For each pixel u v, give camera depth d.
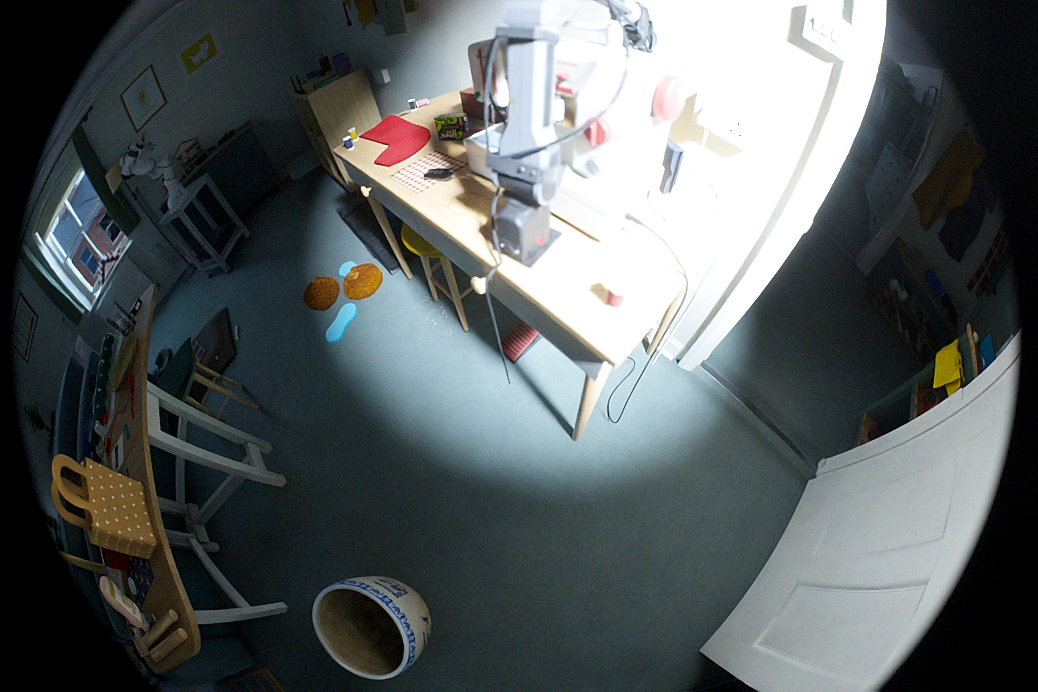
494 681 0.621
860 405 0.910
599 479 0.979
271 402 1.202
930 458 0.215
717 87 0.430
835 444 0.862
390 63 1.163
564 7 0.212
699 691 0.446
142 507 0.255
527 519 0.933
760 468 0.902
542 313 0.501
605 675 0.602
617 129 0.351
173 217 1.172
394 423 1.131
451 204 0.583
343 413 1.161
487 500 0.974
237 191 1.855
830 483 0.665
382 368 1.252
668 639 0.643
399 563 0.866
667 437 1.022
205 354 1.300
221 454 1.066
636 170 0.406
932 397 0.728
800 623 0.331
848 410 0.918
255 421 1.155
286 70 1.675
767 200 0.518
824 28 0.136
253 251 1.830
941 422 0.225
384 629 0.714
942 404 0.241
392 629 0.718
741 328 1.205
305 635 0.665
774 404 1.015
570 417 1.097
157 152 1.103
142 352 0.503
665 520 0.877
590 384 0.600
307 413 1.168
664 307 0.431
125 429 0.363
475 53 0.402
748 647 0.417
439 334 1.311
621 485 0.960
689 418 1.045
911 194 0.631
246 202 1.984
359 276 1.333
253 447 0.955
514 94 0.305
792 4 0.155
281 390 1.231
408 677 0.618
